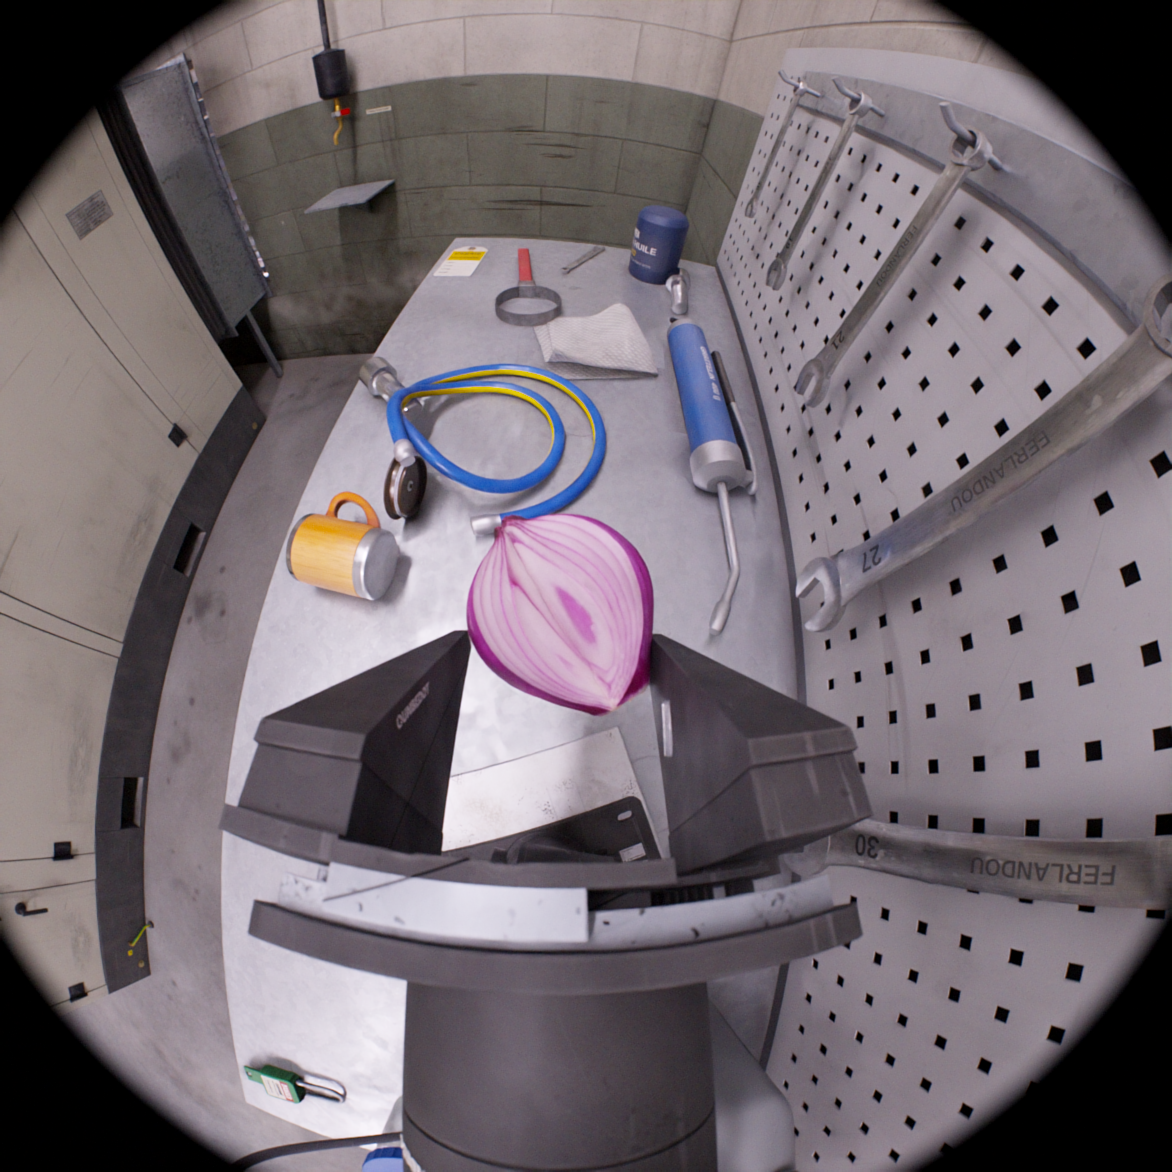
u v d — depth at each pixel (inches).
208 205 28.45
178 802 34.37
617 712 14.20
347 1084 6.79
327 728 2.54
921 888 6.42
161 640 39.83
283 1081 5.74
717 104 24.84
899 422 9.94
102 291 18.94
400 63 20.48
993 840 4.16
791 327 16.49
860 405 12.62
